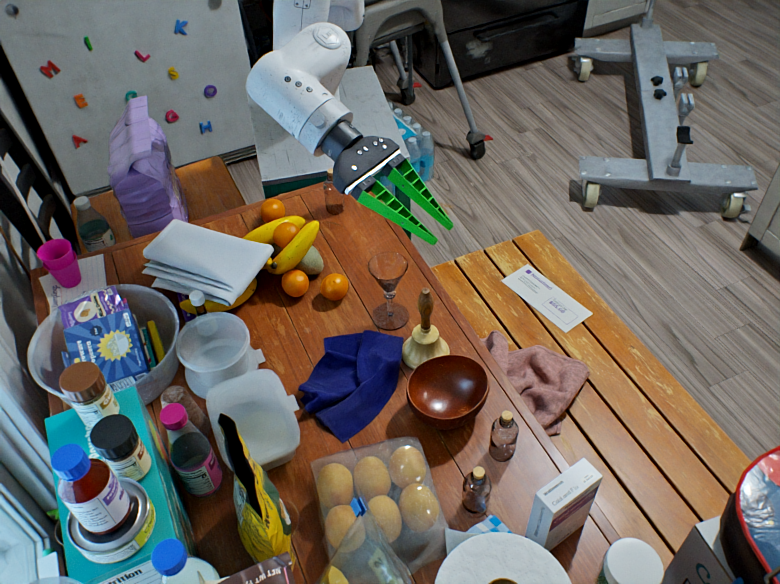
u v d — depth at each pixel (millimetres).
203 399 1151
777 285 2351
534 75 3299
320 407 1115
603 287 2370
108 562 770
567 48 3398
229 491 1038
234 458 935
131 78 2421
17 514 1203
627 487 1365
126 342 1102
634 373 1546
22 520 1219
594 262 2452
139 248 1403
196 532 997
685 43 3147
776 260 2418
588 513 963
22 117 2457
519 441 1078
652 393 1509
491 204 2681
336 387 1146
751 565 881
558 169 2813
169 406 920
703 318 2264
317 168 1557
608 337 1616
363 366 1157
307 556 968
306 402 1135
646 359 1571
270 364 1194
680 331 2231
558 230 2570
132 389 937
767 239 2312
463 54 3102
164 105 2535
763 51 3365
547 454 1063
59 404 1154
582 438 1440
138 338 1114
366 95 1753
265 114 1709
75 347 1093
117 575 782
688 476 1377
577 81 3250
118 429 794
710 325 2244
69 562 781
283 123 913
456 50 3072
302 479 1046
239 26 2457
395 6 2237
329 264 1354
